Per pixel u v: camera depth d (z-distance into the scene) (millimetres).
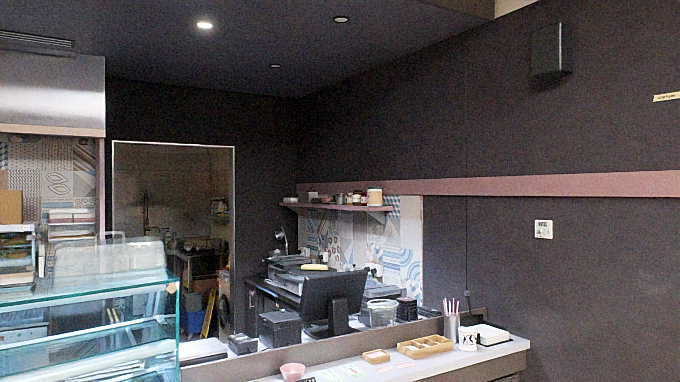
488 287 2450
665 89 1727
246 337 2126
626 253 1848
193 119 3951
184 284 6059
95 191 3555
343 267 3719
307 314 2250
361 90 3496
